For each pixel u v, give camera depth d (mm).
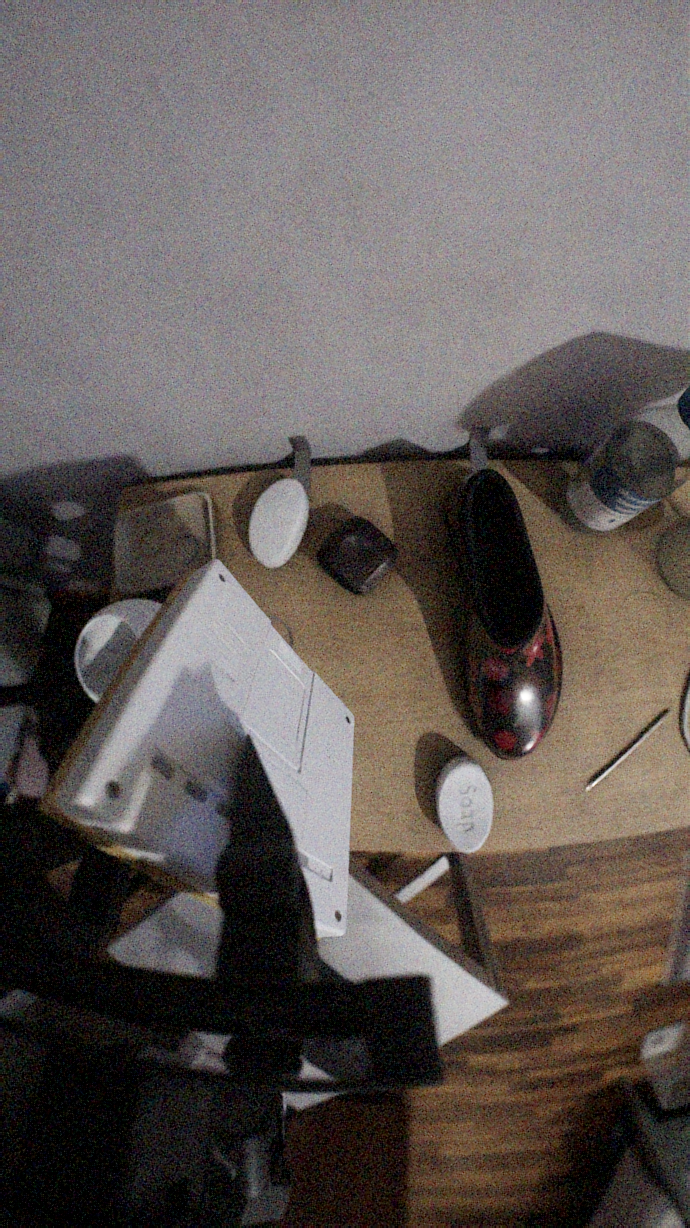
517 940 1040
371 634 411
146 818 103
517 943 1037
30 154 97
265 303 228
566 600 392
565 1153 816
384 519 423
